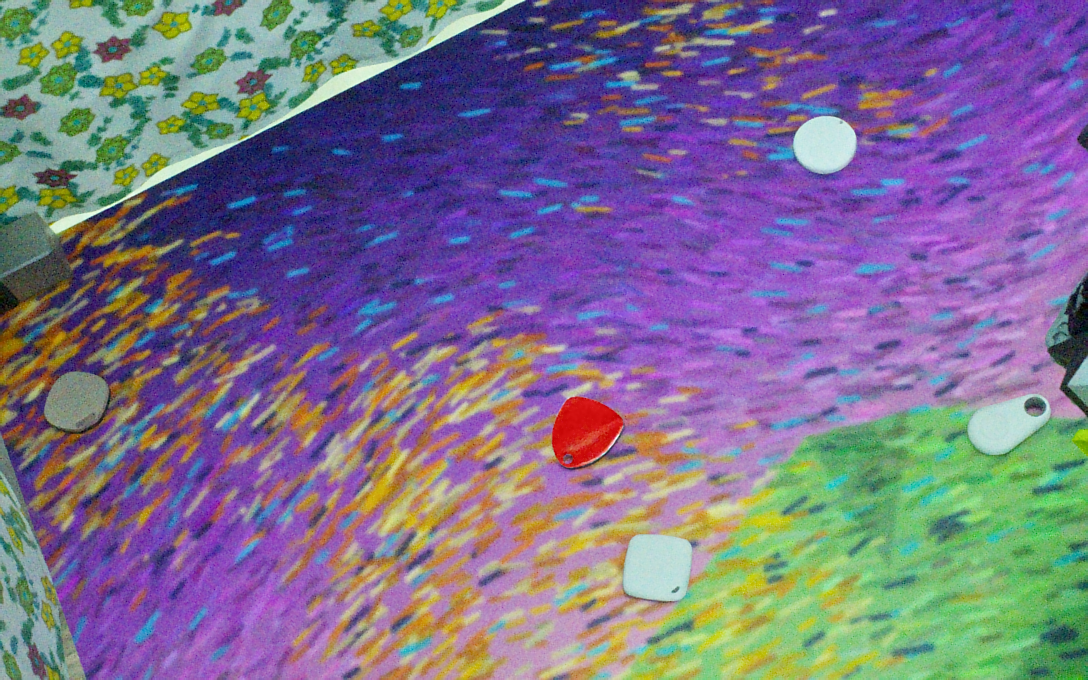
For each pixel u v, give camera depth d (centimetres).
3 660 102.8
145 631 112.8
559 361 115.8
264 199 124.9
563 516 111.3
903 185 116.9
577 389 114.8
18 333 123.6
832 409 111.3
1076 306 84.4
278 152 126.3
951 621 104.6
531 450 113.5
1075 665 102.4
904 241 115.2
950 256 114.3
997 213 115.0
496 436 114.3
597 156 121.8
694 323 115.3
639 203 119.7
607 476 111.9
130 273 124.2
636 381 114.3
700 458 111.4
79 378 120.4
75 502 117.5
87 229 126.3
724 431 111.9
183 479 116.8
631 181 120.5
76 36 113.6
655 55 124.4
